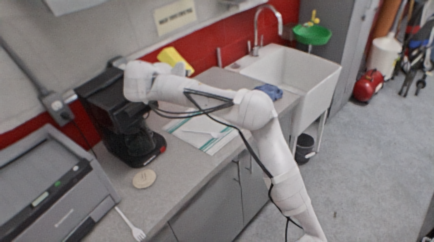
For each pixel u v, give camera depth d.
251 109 0.552
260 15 1.504
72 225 0.819
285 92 1.331
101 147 1.130
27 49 0.754
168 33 1.099
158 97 0.586
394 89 3.037
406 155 2.421
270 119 0.629
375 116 2.701
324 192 2.157
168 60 0.804
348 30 1.705
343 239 1.957
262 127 0.645
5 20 0.705
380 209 2.095
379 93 2.955
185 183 1.019
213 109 0.541
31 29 0.743
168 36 1.109
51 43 0.787
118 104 0.787
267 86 1.258
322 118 2.012
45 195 0.696
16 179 0.768
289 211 0.701
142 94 0.580
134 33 0.974
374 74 2.689
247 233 1.966
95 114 0.858
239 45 1.537
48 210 0.710
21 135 0.847
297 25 1.745
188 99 0.572
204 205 1.230
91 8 0.821
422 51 2.449
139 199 0.982
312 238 0.765
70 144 0.804
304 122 1.663
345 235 1.973
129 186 1.013
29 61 0.769
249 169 1.351
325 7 1.663
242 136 0.616
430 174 2.316
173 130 1.168
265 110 0.554
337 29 1.738
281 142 0.652
